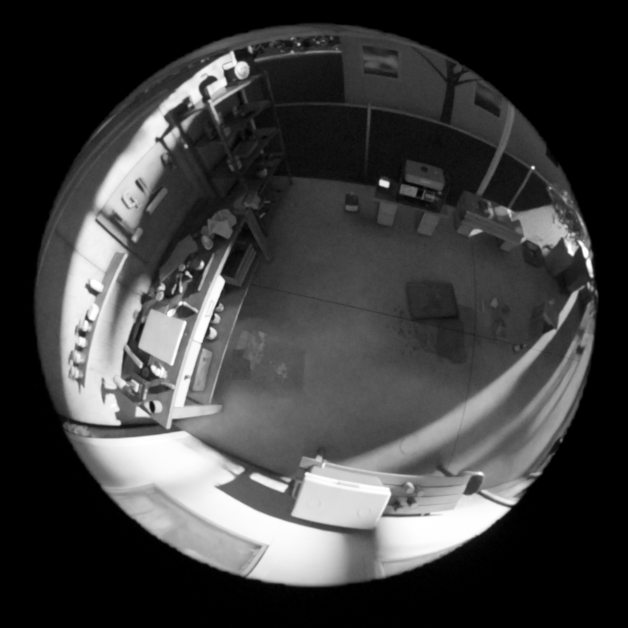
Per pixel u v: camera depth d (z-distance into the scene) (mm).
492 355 1884
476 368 1868
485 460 1477
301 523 978
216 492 1070
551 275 2067
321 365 2063
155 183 1241
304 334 2180
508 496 812
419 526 921
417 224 2456
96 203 801
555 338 1765
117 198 954
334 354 2087
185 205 1682
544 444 1233
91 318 904
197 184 1729
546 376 1633
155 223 1392
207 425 1926
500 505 734
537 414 1491
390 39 627
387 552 622
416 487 1182
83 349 873
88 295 929
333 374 2023
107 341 1142
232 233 1595
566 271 1906
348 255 2438
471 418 1697
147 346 1274
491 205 2061
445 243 2394
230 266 2288
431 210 2070
